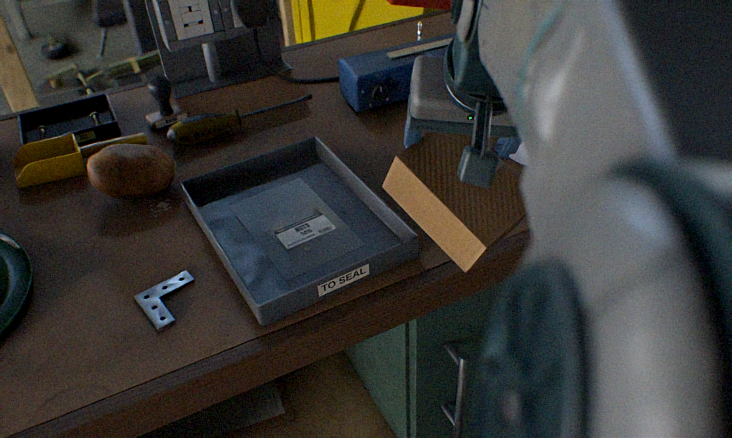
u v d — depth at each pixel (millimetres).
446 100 501
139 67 2873
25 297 649
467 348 808
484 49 348
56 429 539
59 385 576
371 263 654
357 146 868
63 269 697
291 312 630
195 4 928
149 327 626
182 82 1032
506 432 112
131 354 600
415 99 501
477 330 795
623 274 90
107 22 3299
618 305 88
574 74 174
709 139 123
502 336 132
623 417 81
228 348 602
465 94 470
